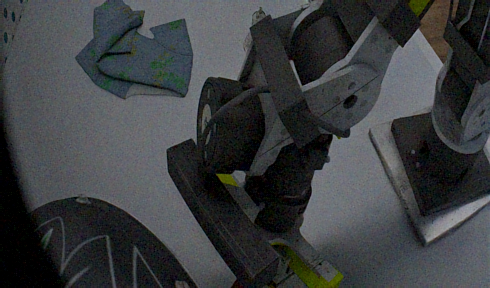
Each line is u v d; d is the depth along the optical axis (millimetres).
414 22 240
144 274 144
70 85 444
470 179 473
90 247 124
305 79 252
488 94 388
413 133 522
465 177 474
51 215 122
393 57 686
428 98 624
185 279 184
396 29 233
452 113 462
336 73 233
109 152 396
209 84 247
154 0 660
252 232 223
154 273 154
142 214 354
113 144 408
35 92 395
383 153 505
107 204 186
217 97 230
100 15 573
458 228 444
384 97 608
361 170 495
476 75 364
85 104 433
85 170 356
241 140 231
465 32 381
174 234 354
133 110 464
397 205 462
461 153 432
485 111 408
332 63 239
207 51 597
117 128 430
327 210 439
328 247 400
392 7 224
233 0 715
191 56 576
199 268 334
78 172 348
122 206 349
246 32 655
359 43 236
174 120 478
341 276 276
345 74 233
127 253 146
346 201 454
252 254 208
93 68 487
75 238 120
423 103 613
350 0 257
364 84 249
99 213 159
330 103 241
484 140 441
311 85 225
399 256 405
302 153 267
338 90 238
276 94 219
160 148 436
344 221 432
